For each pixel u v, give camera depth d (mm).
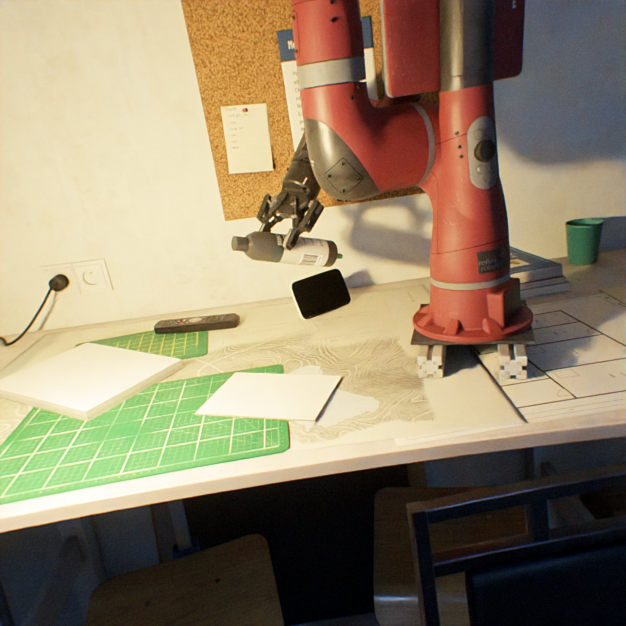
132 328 1391
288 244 1046
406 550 1210
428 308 1069
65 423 957
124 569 1740
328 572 1664
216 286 1469
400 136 902
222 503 1618
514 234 1477
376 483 1629
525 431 767
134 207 1390
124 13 1260
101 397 987
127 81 1301
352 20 834
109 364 1127
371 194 942
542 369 925
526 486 635
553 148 1412
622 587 663
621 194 1462
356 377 978
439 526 1268
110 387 1022
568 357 954
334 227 1438
